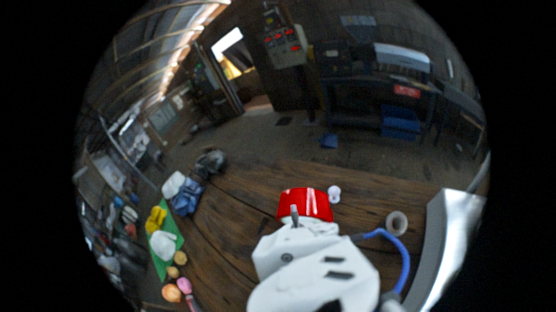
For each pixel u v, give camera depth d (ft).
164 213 1.337
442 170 2.121
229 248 0.893
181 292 0.562
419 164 2.839
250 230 0.968
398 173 3.090
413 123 3.013
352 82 3.397
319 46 3.046
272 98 8.086
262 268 0.241
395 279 0.340
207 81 7.972
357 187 0.913
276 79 6.798
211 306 0.488
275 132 6.873
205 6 2.419
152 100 14.214
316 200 0.670
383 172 3.364
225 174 1.568
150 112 7.291
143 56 3.057
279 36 3.203
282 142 6.070
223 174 1.582
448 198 0.253
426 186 0.610
